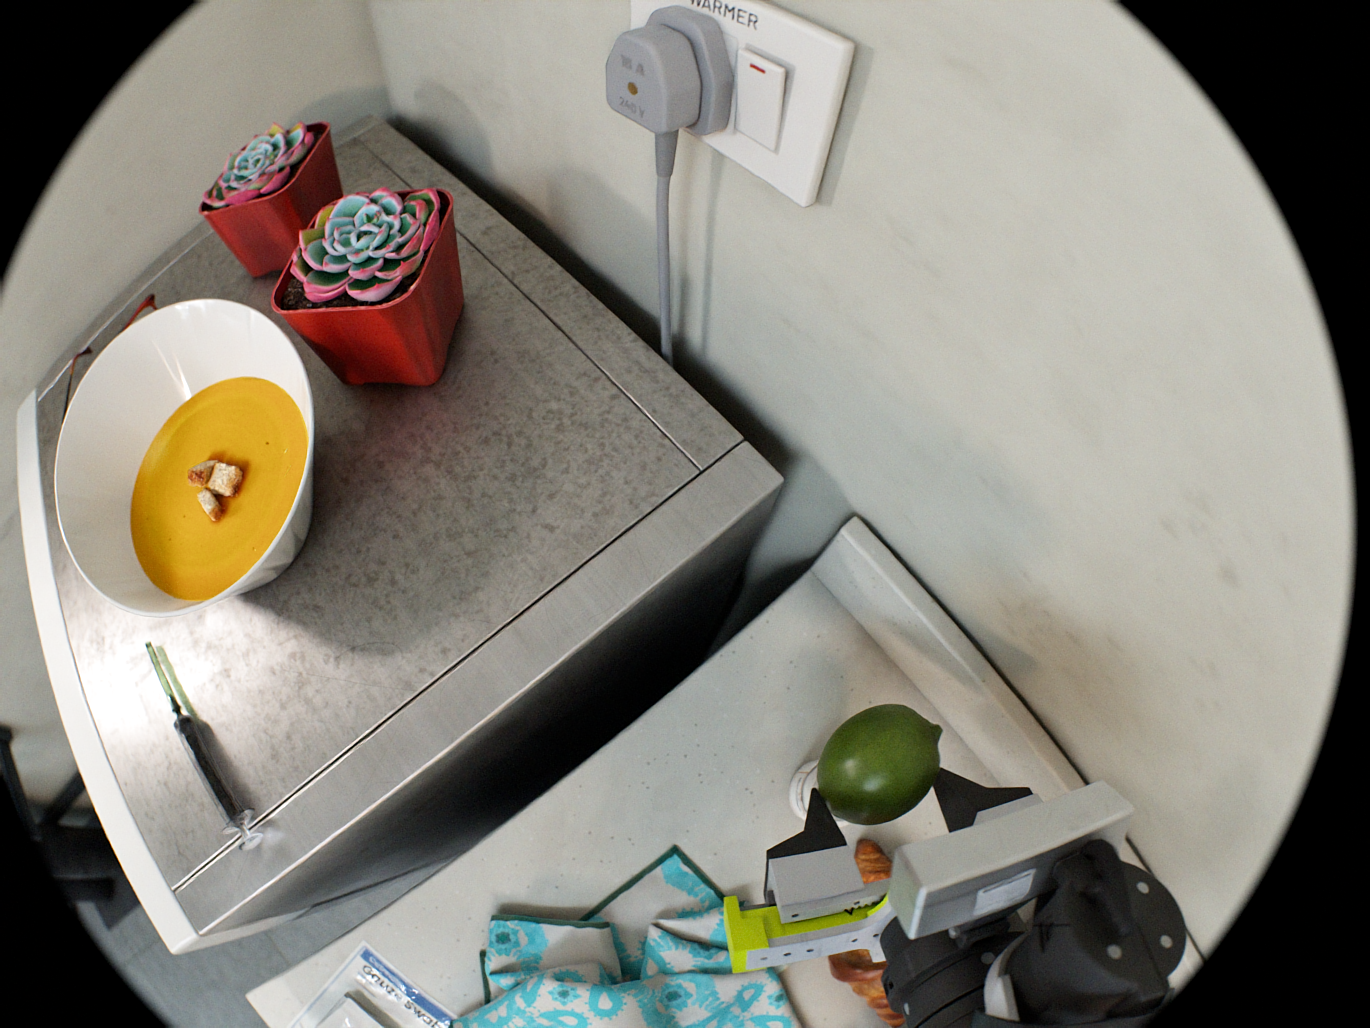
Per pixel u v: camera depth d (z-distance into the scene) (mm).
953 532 325
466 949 353
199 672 316
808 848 263
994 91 145
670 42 195
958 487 300
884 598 391
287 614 334
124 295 435
